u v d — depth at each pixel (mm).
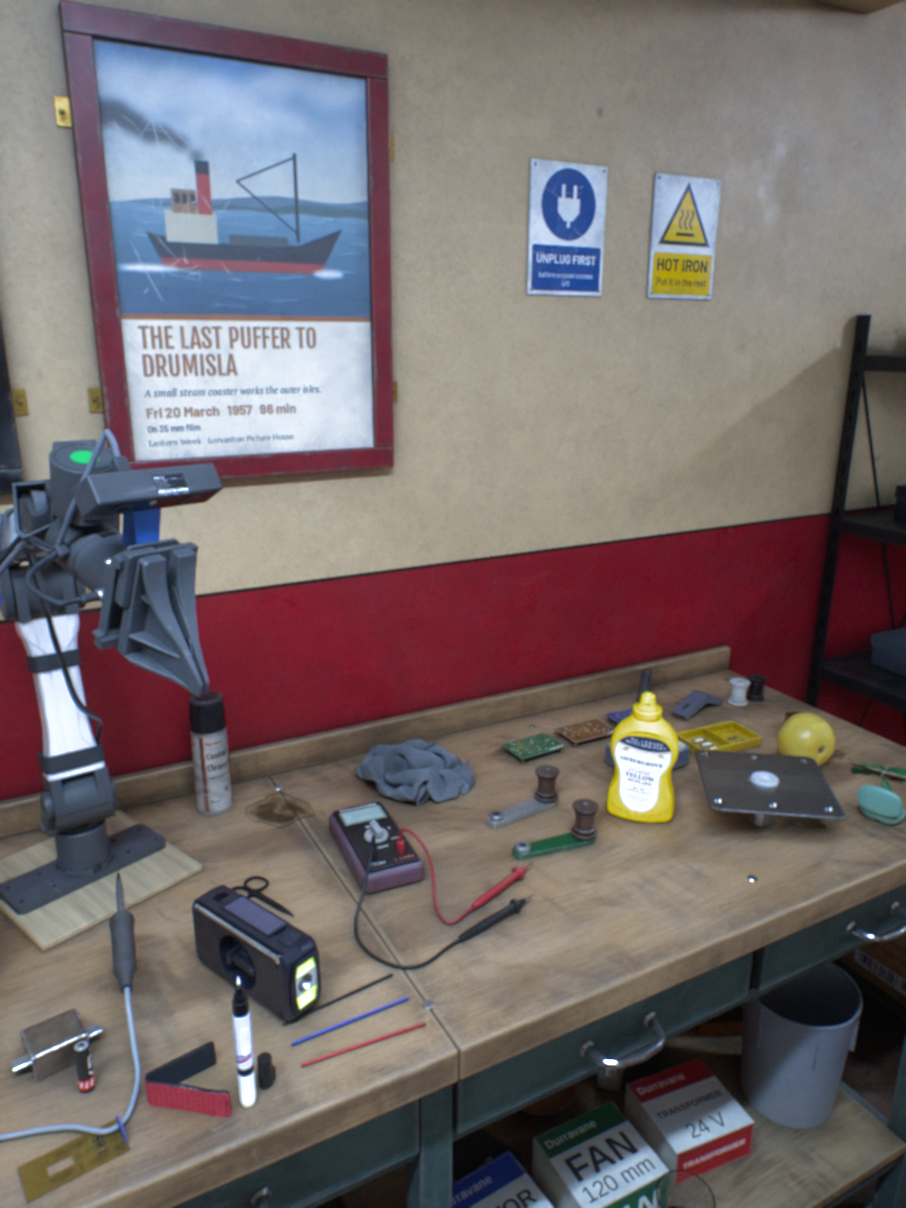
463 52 1257
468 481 1448
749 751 1483
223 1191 823
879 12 1603
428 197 1289
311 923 1045
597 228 1435
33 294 1081
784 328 1696
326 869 1150
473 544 1485
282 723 1401
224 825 1252
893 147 1708
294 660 1382
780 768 1284
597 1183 1355
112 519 777
